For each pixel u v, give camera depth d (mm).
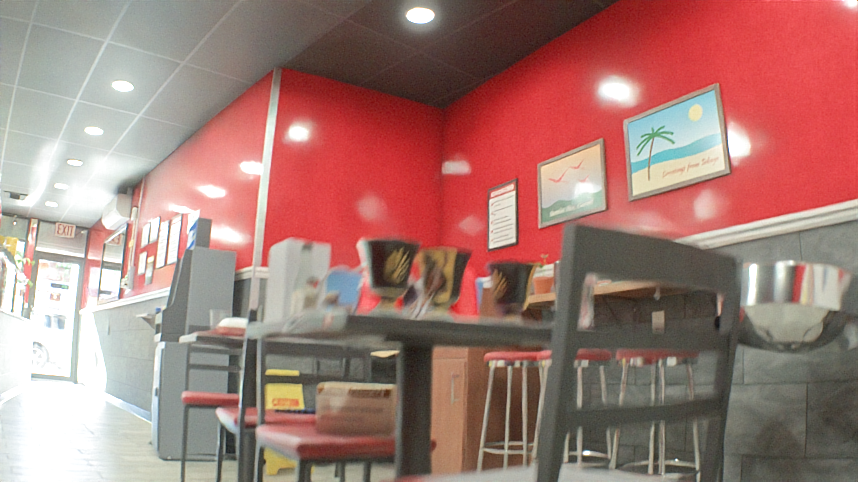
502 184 3918
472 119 4367
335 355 1876
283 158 3994
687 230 2630
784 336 1696
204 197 4756
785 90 2219
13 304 6044
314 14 3421
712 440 809
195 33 3581
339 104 4283
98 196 7434
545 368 2568
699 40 2648
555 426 626
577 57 3430
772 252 2228
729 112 2476
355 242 4177
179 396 3438
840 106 1979
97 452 3235
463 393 3072
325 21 3501
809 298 1530
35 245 8663
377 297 989
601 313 3041
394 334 1039
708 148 2558
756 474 2122
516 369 3271
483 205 4107
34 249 8644
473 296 1149
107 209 7210
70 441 3460
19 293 8373
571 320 638
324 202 4102
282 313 1283
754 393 2209
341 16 3439
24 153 5658
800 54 2150
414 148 4560
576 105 3398
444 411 3199
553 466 626
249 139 4204
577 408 648
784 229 2173
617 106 3108
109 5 3154
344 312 897
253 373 1864
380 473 3490
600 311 3049
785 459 2020
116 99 4503
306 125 4121
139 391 5544
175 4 3230
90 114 4769
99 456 3119
